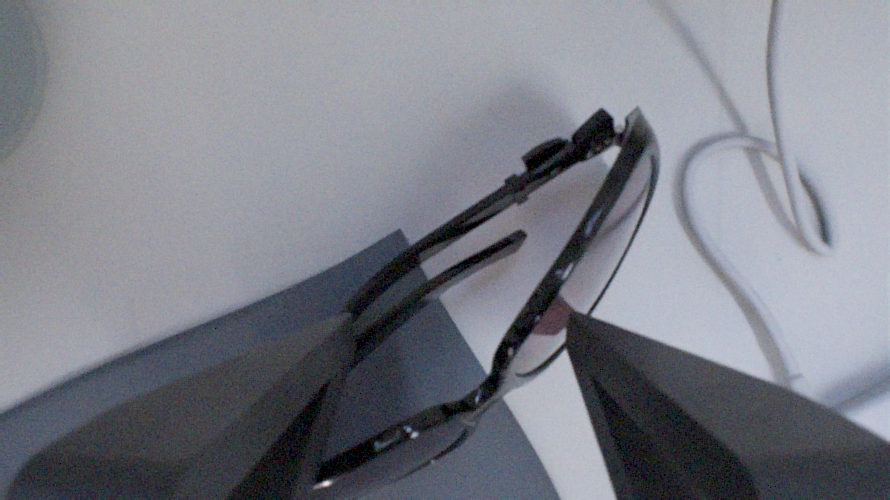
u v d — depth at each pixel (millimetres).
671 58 179
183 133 178
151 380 178
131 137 178
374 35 178
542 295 122
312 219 179
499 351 127
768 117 179
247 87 178
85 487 69
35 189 179
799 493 67
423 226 179
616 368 111
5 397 180
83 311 179
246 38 178
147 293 179
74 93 178
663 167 179
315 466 120
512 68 178
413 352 178
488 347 180
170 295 179
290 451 115
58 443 75
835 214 176
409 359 178
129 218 179
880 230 180
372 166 179
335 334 130
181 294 179
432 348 178
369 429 179
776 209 179
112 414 84
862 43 179
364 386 179
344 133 179
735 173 179
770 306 180
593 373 125
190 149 179
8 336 179
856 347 180
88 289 179
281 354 112
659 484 108
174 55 178
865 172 179
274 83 178
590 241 122
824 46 179
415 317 178
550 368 180
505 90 179
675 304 180
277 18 178
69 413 178
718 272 180
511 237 165
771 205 179
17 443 178
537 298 123
